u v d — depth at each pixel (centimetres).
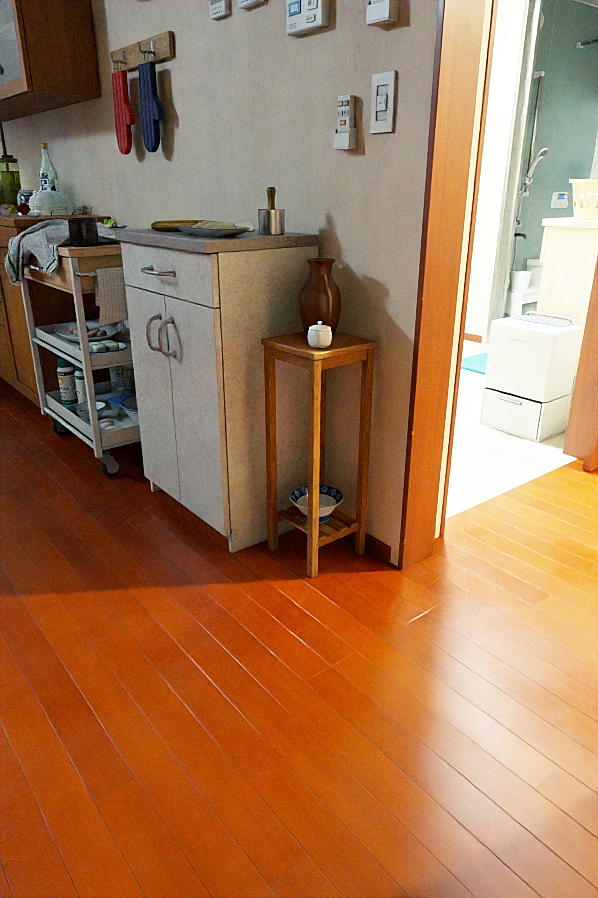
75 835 104.0
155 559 180.6
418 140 137.9
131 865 99.4
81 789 111.9
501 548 185.9
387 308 156.9
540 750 119.5
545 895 95.2
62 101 263.2
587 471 235.7
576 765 116.4
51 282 217.3
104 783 113.0
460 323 167.5
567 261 258.6
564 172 487.4
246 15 172.2
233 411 168.5
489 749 119.8
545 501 213.5
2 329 300.0
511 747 120.2
